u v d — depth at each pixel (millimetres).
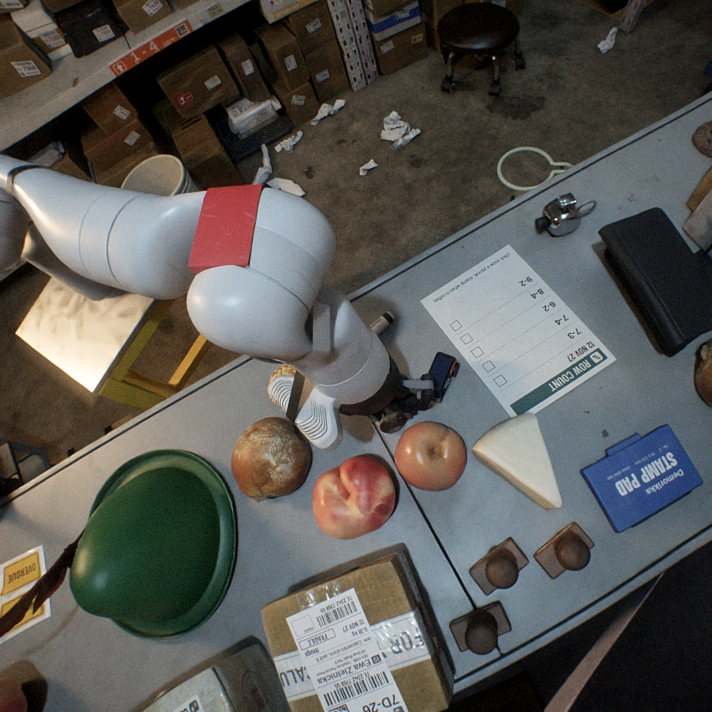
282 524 560
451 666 466
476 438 548
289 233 254
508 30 1677
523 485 453
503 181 1156
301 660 412
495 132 1820
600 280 586
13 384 1887
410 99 1980
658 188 615
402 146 1892
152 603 482
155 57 1780
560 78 1861
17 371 1907
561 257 609
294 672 409
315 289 273
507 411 550
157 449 621
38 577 596
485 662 461
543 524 500
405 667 393
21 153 1733
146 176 1718
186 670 517
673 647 603
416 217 1751
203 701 391
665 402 517
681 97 1706
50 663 553
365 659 402
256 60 2016
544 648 636
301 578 532
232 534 563
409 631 404
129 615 470
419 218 1747
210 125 1906
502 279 613
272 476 534
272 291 246
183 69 1704
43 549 613
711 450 486
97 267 287
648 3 1913
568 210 580
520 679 602
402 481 548
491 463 475
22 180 308
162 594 489
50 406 1797
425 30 1928
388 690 388
